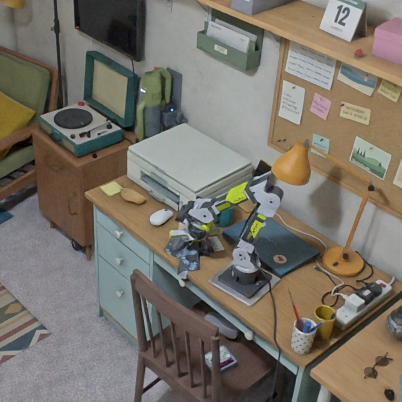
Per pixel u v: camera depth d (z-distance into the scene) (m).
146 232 2.661
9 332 3.183
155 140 2.921
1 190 3.631
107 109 3.499
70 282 3.479
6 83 3.799
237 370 2.474
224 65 2.818
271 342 2.234
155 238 2.632
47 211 3.684
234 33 2.640
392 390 2.054
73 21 3.585
